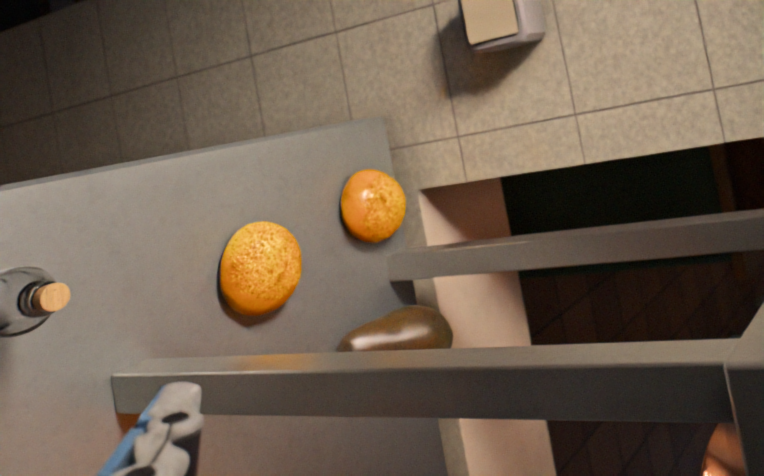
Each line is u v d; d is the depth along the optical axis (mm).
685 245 633
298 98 913
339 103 885
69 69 1114
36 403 480
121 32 1058
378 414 416
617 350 370
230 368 476
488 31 736
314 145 724
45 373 488
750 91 672
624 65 725
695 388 336
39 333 490
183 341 572
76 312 512
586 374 359
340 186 742
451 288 855
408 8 837
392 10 847
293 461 634
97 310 523
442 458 789
